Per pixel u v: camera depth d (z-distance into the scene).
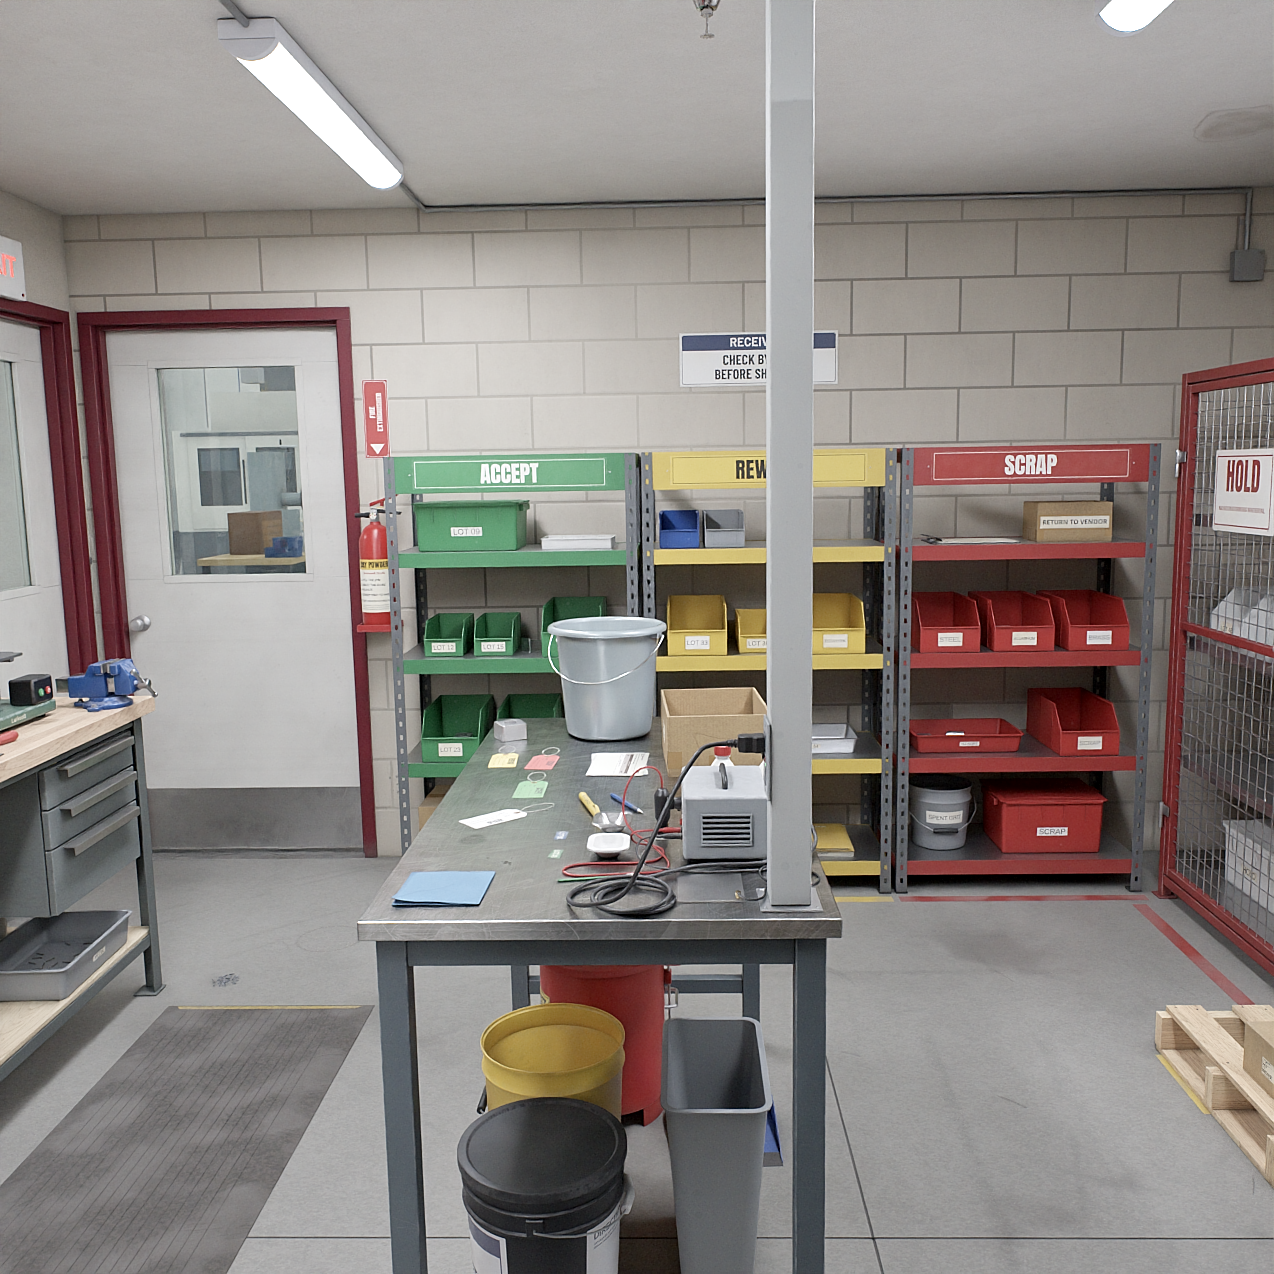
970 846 4.331
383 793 4.656
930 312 4.340
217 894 4.300
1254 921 3.633
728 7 2.505
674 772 2.421
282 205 4.268
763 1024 3.225
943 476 3.983
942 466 3.978
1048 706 4.236
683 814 1.874
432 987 3.492
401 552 4.152
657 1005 2.735
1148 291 4.309
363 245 4.358
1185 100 3.205
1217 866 4.417
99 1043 3.180
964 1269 2.230
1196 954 3.632
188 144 3.466
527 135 3.433
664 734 2.542
